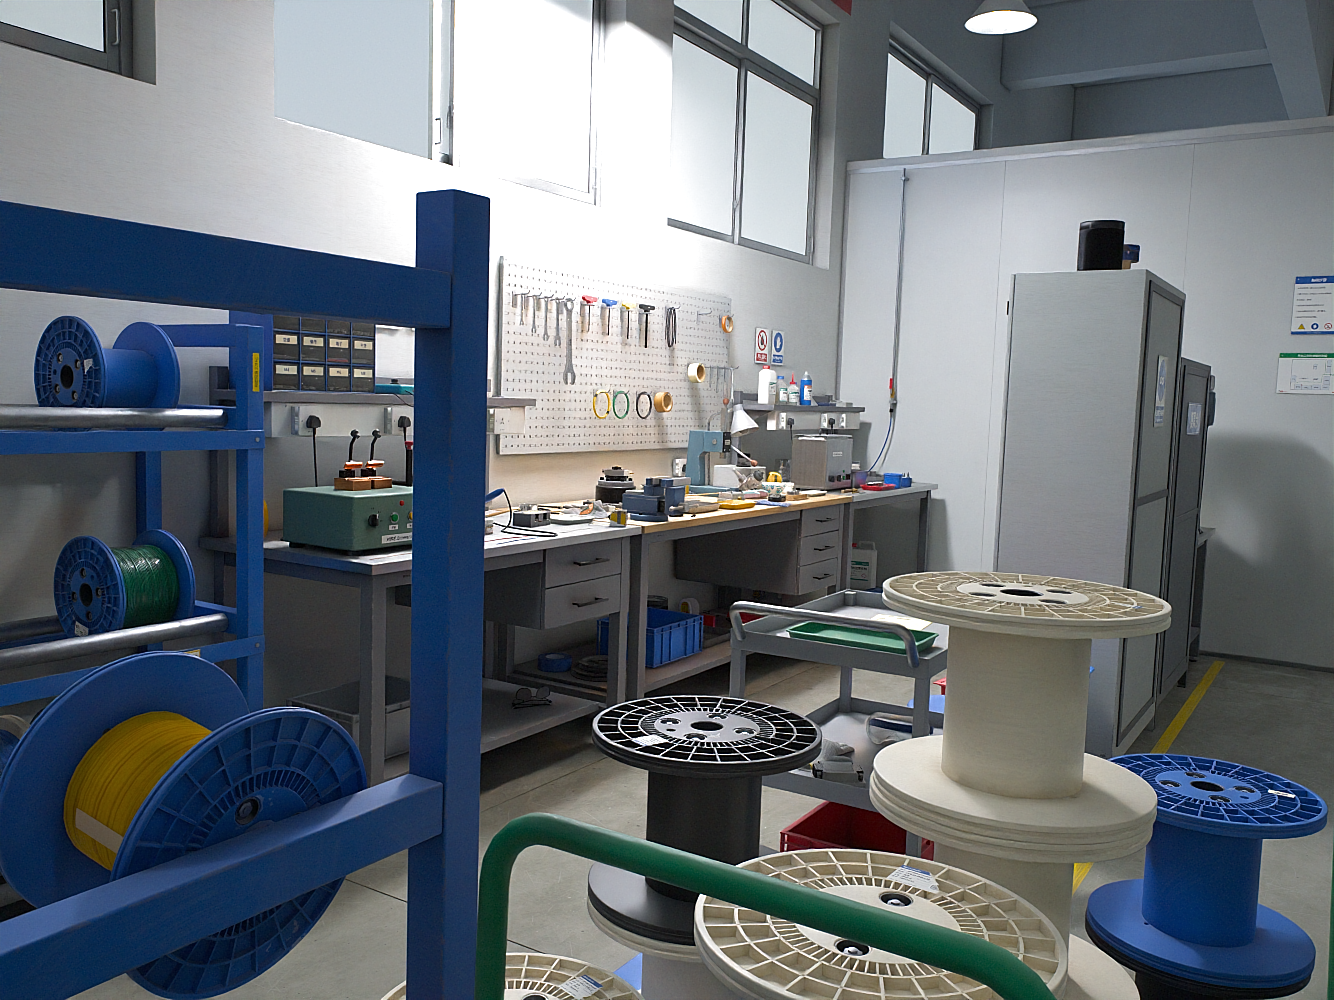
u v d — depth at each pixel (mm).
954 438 6857
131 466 3196
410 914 1091
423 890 1079
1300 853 3415
